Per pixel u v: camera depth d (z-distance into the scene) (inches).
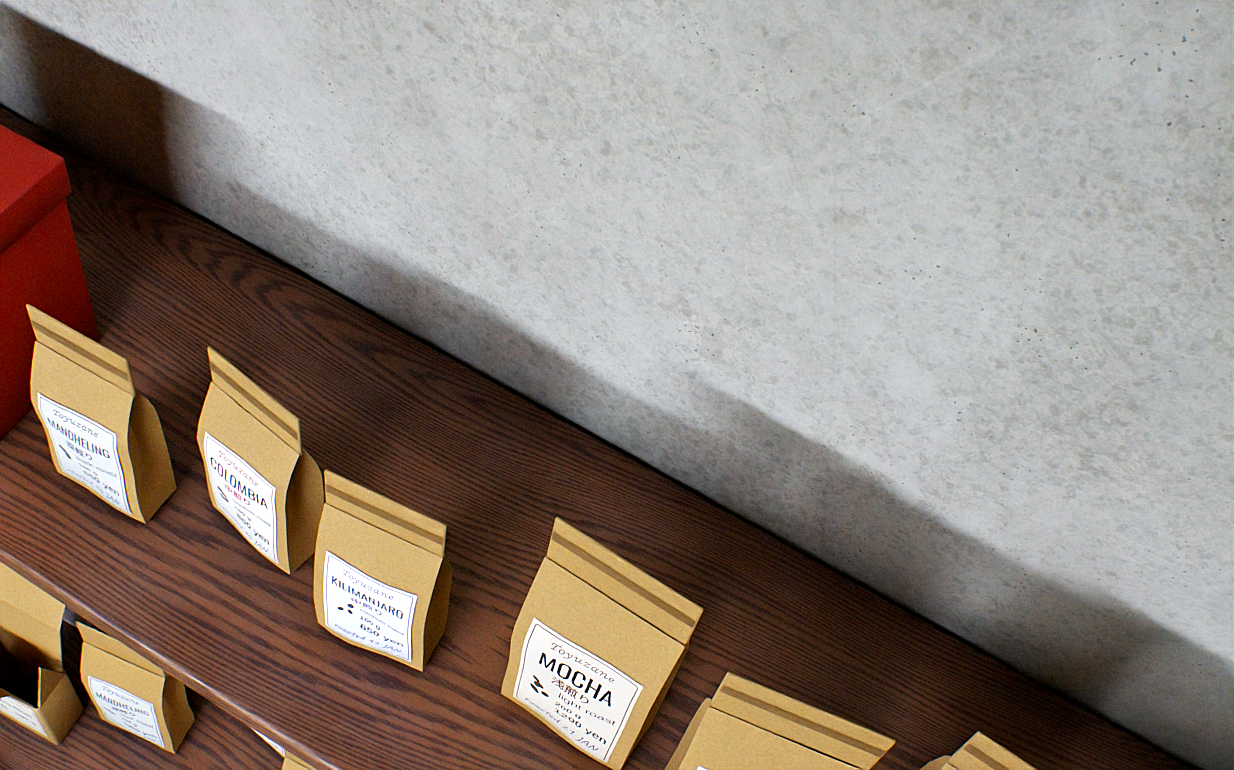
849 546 34.94
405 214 34.22
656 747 31.74
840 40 23.95
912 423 30.35
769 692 24.54
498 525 34.60
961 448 30.12
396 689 31.41
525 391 37.32
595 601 27.02
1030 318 26.39
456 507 34.69
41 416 30.63
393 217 34.57
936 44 23.01
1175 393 25.84
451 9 28.19
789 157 26.55
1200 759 33.91
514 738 31.22
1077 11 21.20
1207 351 24.72
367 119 32.23
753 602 34.62
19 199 29.17
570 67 27.73
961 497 31.32
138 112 37.00
